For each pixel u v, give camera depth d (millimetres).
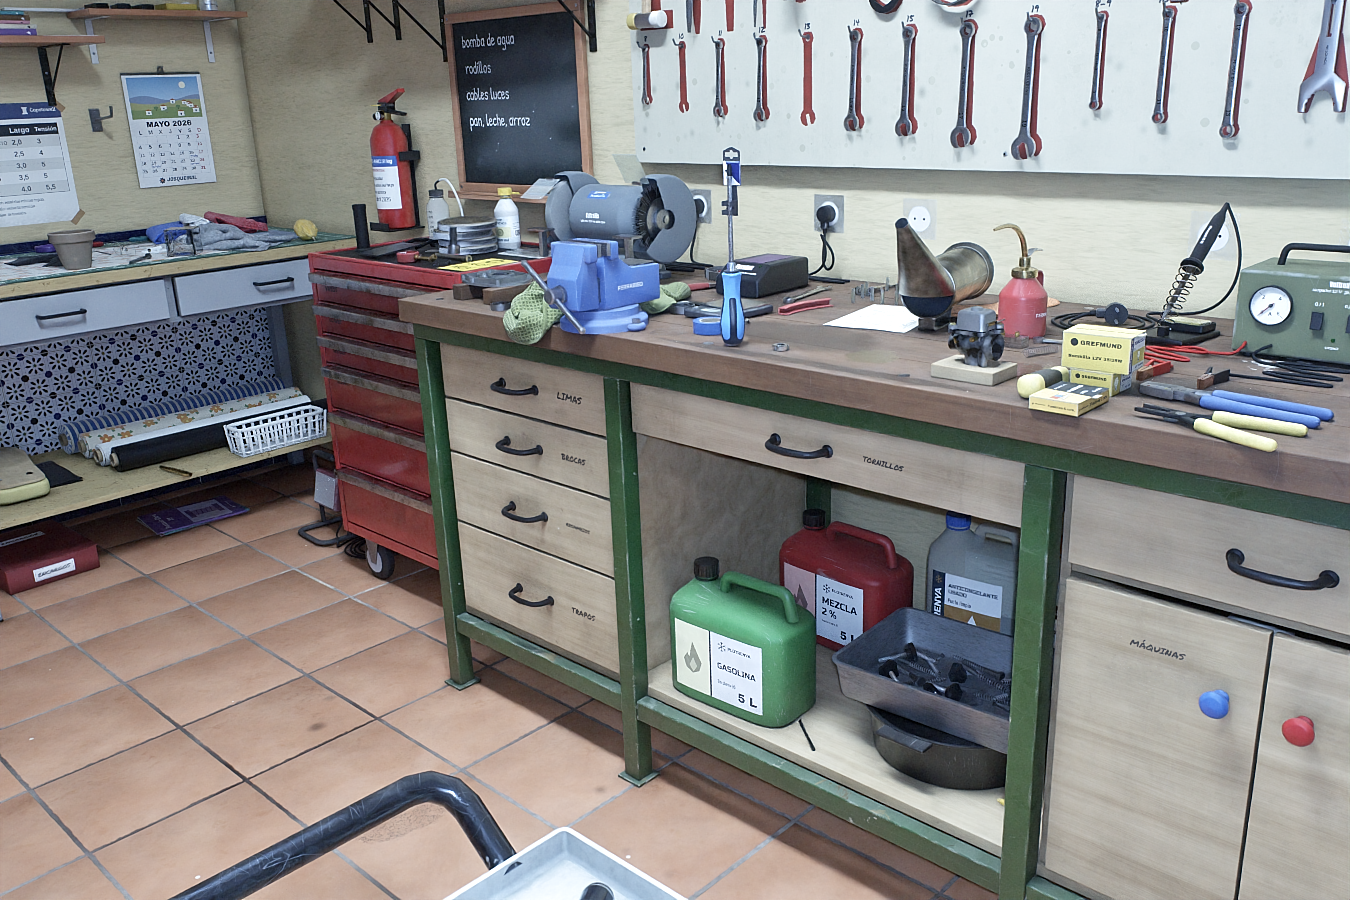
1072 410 1375
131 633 2943
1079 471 1425
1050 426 1405
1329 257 1773
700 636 2076
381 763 2328
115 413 3694
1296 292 1557
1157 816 1494
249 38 3852
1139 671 1461
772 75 2363
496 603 2465
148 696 2626
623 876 769
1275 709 1353
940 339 1805
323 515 3621
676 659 2142
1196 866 1473
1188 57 1804
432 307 2264
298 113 3754
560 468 2193
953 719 1798
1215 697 1369
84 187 3629
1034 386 1439
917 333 1853
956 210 2194
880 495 2488
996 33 2011
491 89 3040
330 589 3162
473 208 3233
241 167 3987
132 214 3751
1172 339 1690
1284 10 1697
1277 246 1820
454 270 2609
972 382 1539
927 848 1759
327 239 3553
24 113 3467
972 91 2068
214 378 4045
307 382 4164
